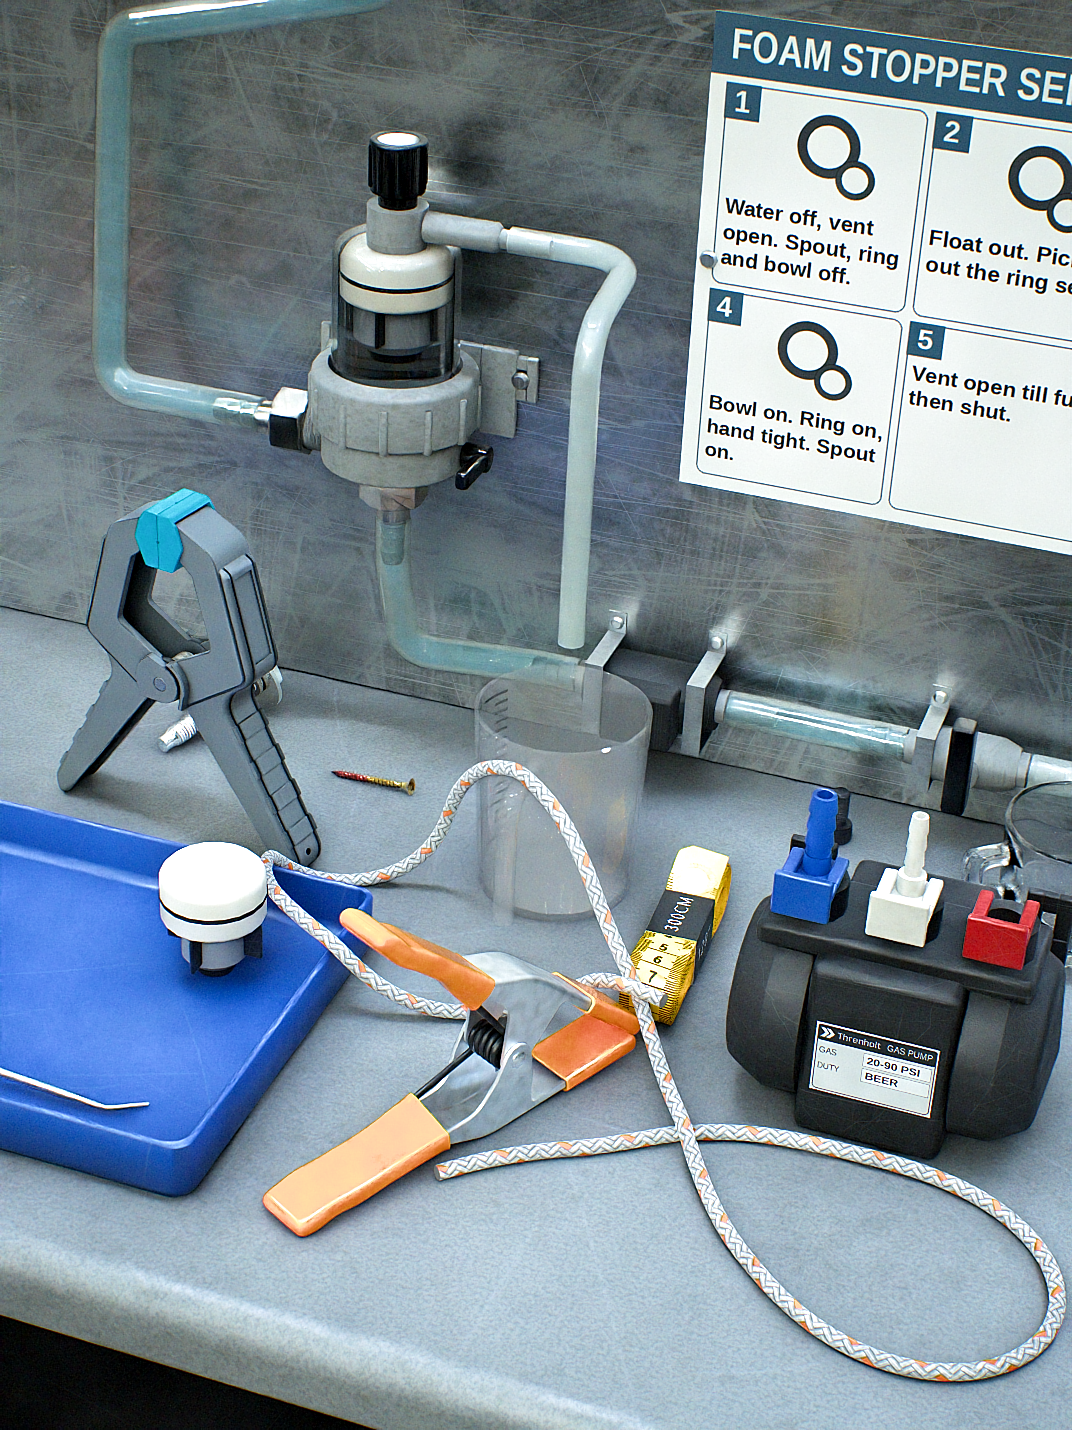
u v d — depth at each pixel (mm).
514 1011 886
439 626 1152
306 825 1045
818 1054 898
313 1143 900
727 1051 956
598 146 1016
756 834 1087
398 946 827
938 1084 887
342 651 1177
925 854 1079
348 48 1033
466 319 1073
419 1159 882
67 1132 872
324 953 994
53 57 1081
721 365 1042
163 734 1138
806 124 981
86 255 1122
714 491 1071
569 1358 815
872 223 991
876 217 989
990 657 1064
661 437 1068
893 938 870
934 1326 834
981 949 860
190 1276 840
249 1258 848
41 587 1220
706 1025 969
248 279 1100
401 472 1040
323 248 1080
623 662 1101
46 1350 1695
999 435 1015
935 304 998
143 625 1049
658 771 1128
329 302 1092
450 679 1163
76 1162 877
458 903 1033
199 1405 1658
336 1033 956
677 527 1086
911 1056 884
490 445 1098
